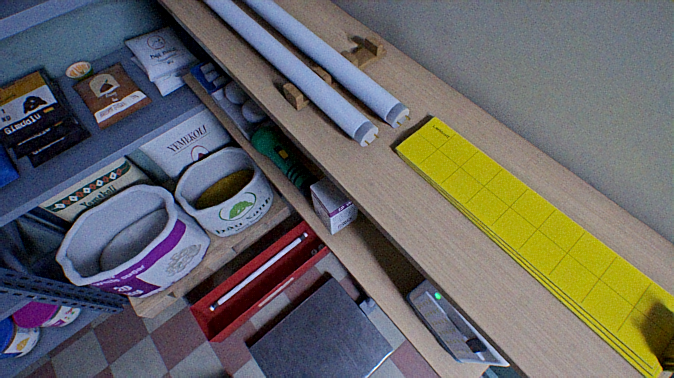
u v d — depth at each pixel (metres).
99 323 1.515
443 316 0.430
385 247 0.615
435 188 0.313
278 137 0.694
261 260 1.571
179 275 1.422
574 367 0.241
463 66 0.348
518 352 0.246
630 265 0.269
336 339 1.389
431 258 0.282
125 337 1.484
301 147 0.352
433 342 0.536
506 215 0.293
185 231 1.302
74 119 0.924
